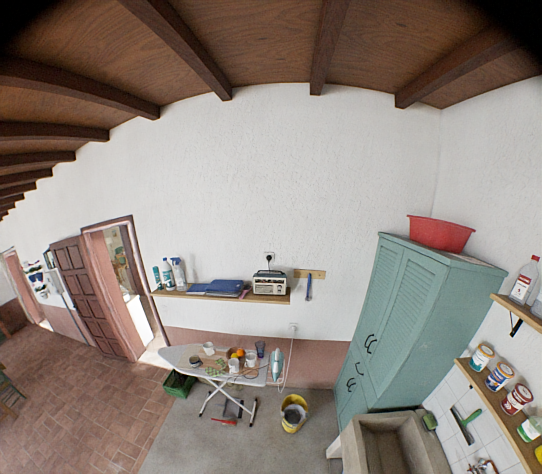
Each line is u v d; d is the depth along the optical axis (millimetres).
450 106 500
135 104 646
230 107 845
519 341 372
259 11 214
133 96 603
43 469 733
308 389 2086
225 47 398
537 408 220
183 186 1159
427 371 800
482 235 578
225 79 654
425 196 933
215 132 944
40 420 1168
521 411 281
